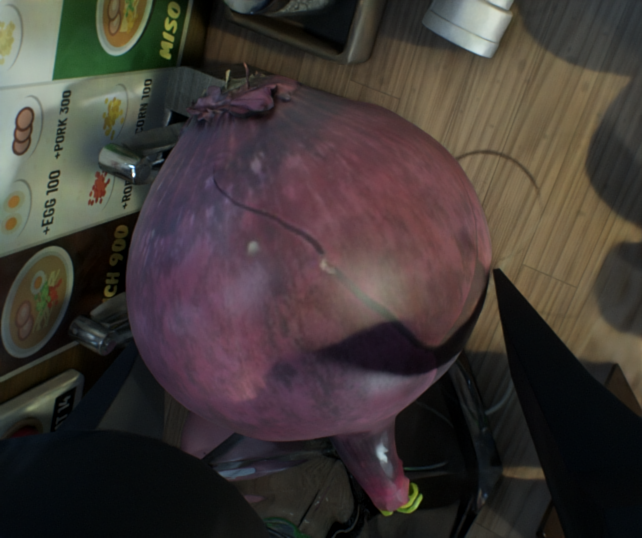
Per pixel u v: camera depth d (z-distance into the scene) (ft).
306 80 1.658
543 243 1.541
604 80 1.425
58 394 1.707
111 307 1.578
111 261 1.725
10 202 1.393
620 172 1.452
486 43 1.391
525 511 1.698
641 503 0.343
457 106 1.543
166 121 1.574
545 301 1.568
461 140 1.557
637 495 0.355
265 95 0.517
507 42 1.476
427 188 0.510
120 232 1.710
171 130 1.514
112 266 1.736
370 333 0.488
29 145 1.377
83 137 1.487
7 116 1.308
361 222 0.481
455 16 1.374
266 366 0.487
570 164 1.484
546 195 1.516
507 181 1.540
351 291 0.480
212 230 0.487
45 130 1.395
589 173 1.475
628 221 1.468
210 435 1.811
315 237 0.475
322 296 0.476
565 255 1.530
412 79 1.566
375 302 0.485
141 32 1.508
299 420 0.516
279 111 0.517
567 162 1.486
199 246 0.488
